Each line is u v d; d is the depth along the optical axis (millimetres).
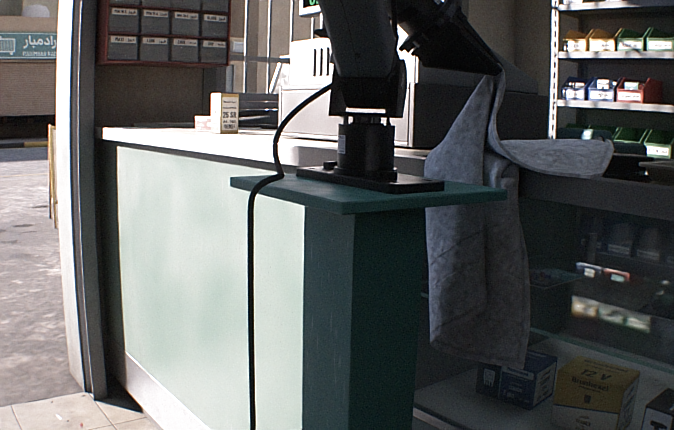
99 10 1938
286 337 1209
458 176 764
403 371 732
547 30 3248
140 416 2017
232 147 1254
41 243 4561
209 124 1625
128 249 1899
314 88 1247
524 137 1240
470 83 1134
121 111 2129
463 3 3126
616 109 2957
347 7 596
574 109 3167
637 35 2761
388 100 696
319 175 731
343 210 568
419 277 725
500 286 752
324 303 717
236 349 1377
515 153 743
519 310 757
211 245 1432
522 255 742
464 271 739
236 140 1239
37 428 1850
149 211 1729
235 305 1363
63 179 2120
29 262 3969
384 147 692
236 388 1396
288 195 640
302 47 1304
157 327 1755
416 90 1034
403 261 707
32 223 5354
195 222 1491
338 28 625
